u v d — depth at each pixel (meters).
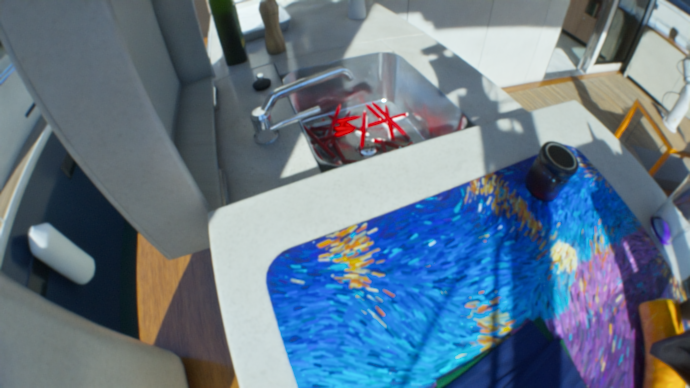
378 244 0.254
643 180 0.290
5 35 0.078
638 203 0.268
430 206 0.276
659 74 2.056
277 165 0.454
